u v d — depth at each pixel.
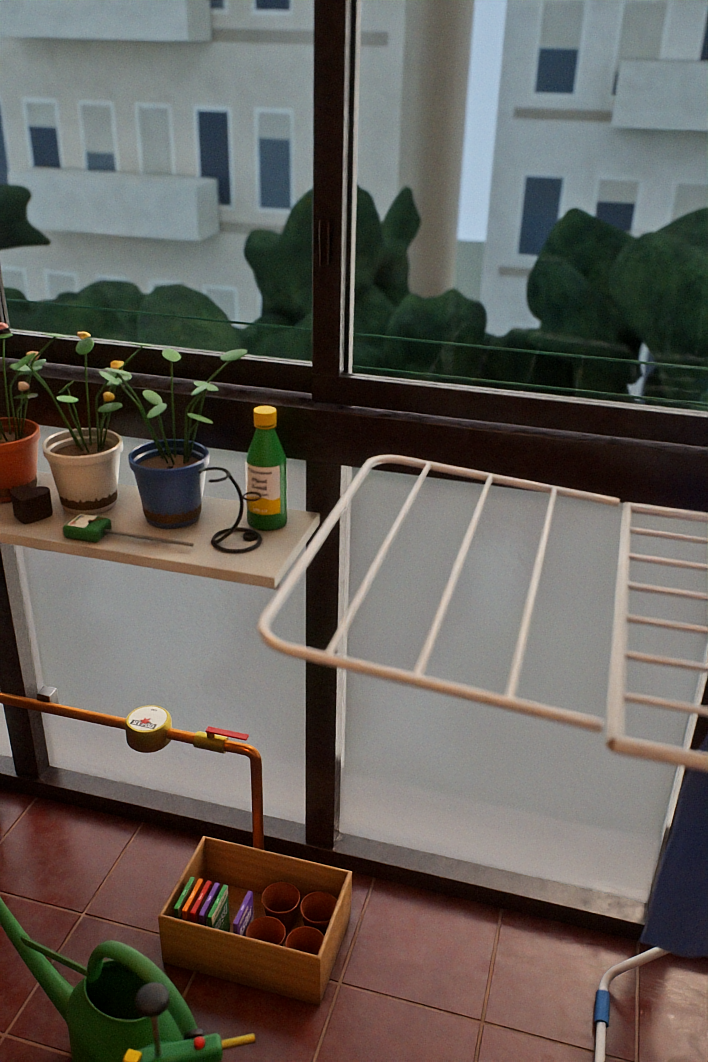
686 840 1.081
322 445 1.506
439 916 1.822
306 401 1.512
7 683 1.965
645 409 1.363
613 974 1.681
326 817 1.881
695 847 1.080
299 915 1.808
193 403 1.537
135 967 1.372
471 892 1.845
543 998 1.672
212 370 1.564
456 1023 1.626
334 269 1.395
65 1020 1.547
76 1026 1.442
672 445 1.376
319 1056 1.570
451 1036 1.605
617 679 0.951
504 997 1.672
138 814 2.016
